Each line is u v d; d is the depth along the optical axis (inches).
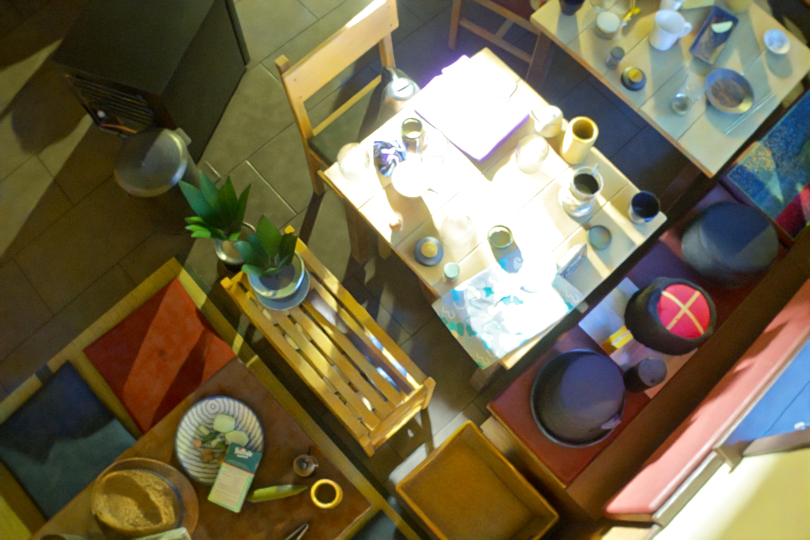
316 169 99.76
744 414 58.10
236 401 84.45
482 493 95.13
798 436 49.34
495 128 79.81
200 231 88.67
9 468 93.05
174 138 93.82
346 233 105.90
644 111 81.69
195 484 82.44
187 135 101.71
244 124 110.87
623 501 68.97
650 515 60.36
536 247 76.20
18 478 92.61
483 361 74.10
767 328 80.06
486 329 73.71
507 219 77.39
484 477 95.76
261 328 83.56
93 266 103.71
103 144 109.59
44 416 94.93
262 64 114.11
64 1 117.75
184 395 96.51
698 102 82.26
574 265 74.95
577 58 84.28
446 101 80.84
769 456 52.30
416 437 97.51
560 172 79.14
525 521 94.11
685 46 84.56
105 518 75.92
